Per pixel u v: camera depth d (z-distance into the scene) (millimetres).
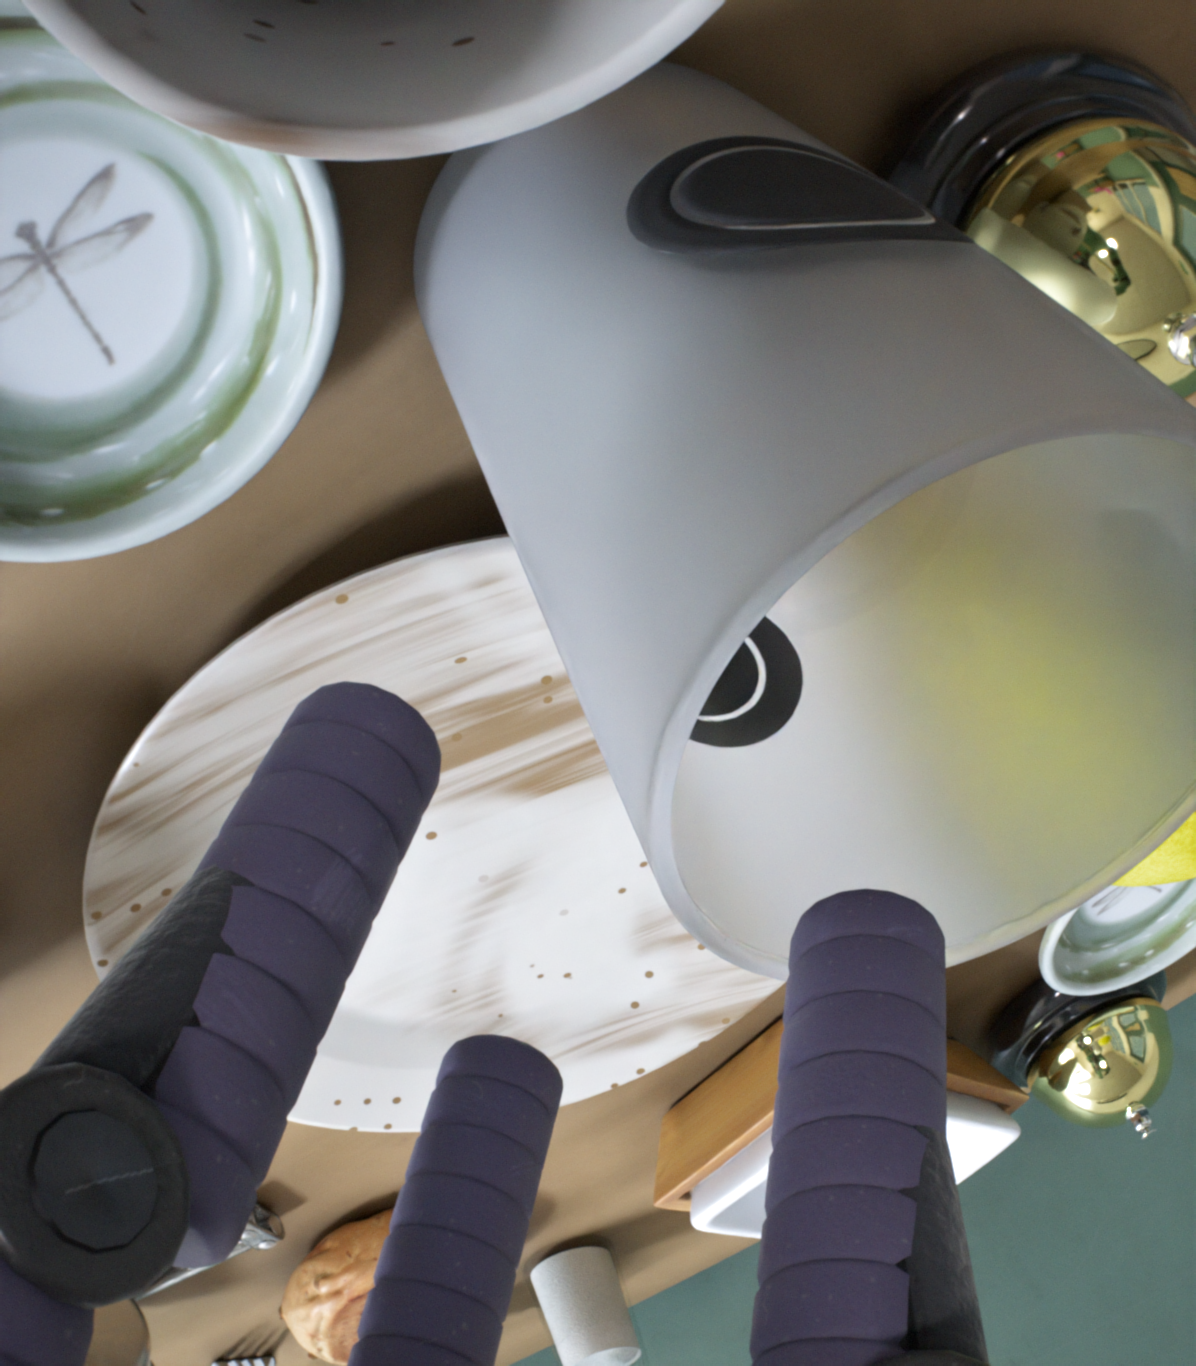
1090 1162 560
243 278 178
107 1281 58
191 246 172
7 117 145
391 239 193
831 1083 93
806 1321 79
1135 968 460
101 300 172
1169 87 203
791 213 125
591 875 326
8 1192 56
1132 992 474
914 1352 75
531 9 121
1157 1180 543
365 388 213
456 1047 130
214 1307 446
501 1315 115
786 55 191
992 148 198
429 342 211
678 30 104
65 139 151
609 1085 382
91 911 252
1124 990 472
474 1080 126
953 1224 86
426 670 255
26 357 173
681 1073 433
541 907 328
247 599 236
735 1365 577
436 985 336
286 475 219
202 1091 70
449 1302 109
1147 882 321
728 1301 596
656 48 105
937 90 199
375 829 90
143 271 172
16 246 159
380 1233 414
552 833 309
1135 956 461
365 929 88
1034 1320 533
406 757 96
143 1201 62
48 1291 56
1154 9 202
